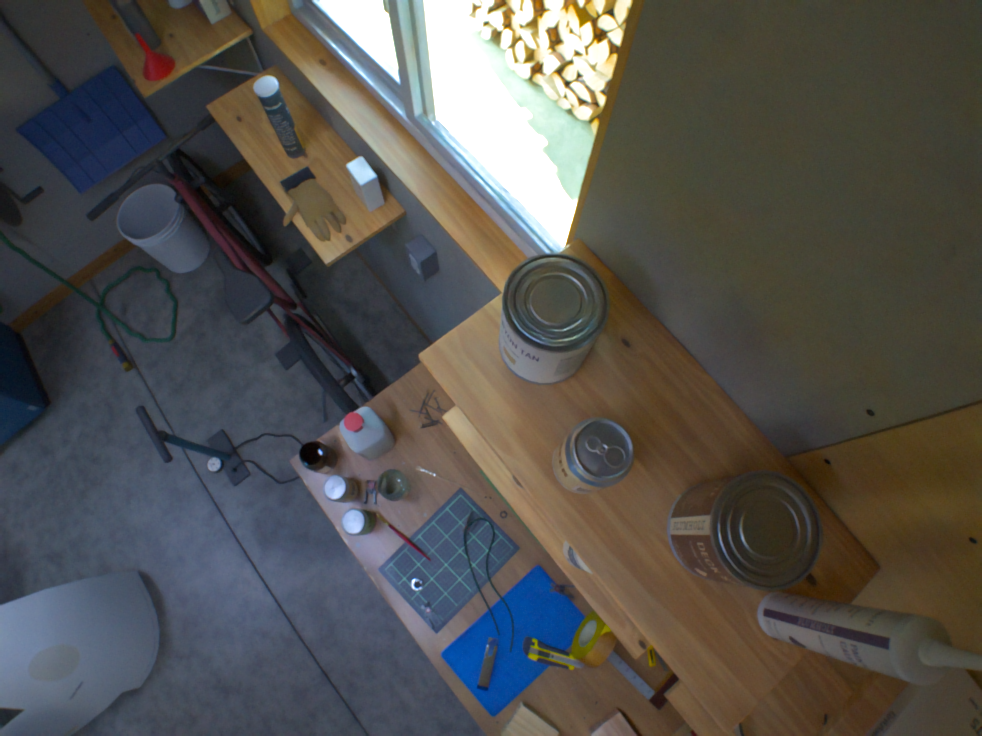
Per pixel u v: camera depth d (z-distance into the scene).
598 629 1.178
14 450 2.307
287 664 2.046
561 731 1.205
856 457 0.487
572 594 1.304
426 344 2.463
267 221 2.672
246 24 1.404
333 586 2.141
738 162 0.394
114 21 1.431
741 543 0.452
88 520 2.213
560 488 0.584
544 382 0.613
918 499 0.443
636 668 1.248
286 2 1.322
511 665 1.251
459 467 1.402
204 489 2.260
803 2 0.274
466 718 1.987
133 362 2.442
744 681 0.521
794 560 0.446
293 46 1.318
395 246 1.700
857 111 0.290
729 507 0.462
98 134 1.992
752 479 0.467
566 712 1.219
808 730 0.805
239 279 1.568
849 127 0.301
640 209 0.538
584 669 1.249
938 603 0.498
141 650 1.943
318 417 2.359
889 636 0.348
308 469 1.401
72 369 2.432
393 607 1.296
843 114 0.299
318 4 1.289
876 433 0.445
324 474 1.397
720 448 0.597
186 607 2.108
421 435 1.428
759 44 0.316
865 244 0.343
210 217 1.919
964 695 0.487
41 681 1.562
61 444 2.318
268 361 2.440
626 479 0.587
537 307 0.520
